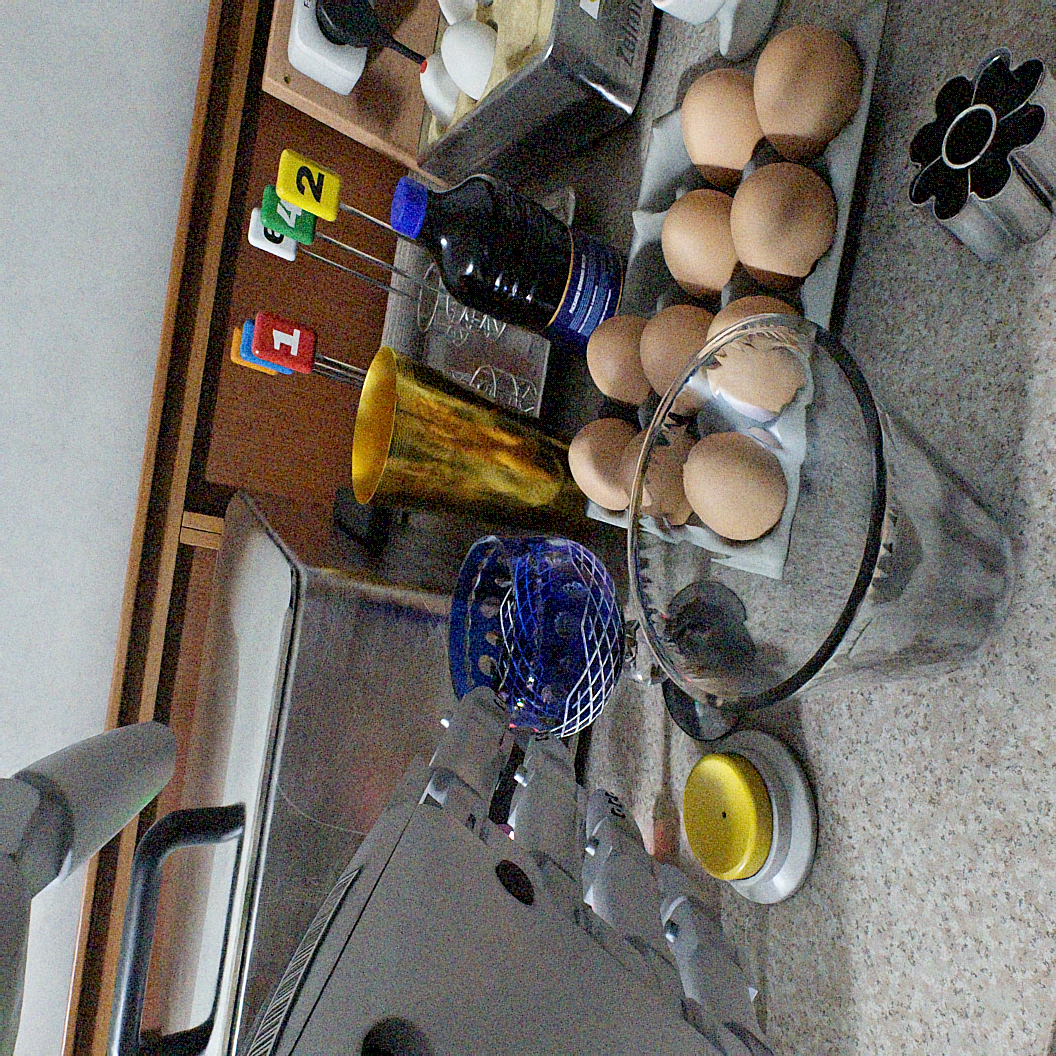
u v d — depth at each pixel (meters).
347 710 0.318
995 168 0.224
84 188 0.614
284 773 0.306
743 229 0.279
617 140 0.469
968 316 0.247
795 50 0.267
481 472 0.376
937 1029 0.227
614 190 0.464
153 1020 0.735
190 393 0.662
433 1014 0.054
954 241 0.252
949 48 0.266
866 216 0.290
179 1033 0.342
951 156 0.231
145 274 0.648
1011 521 0.227
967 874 0.225
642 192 0.395
